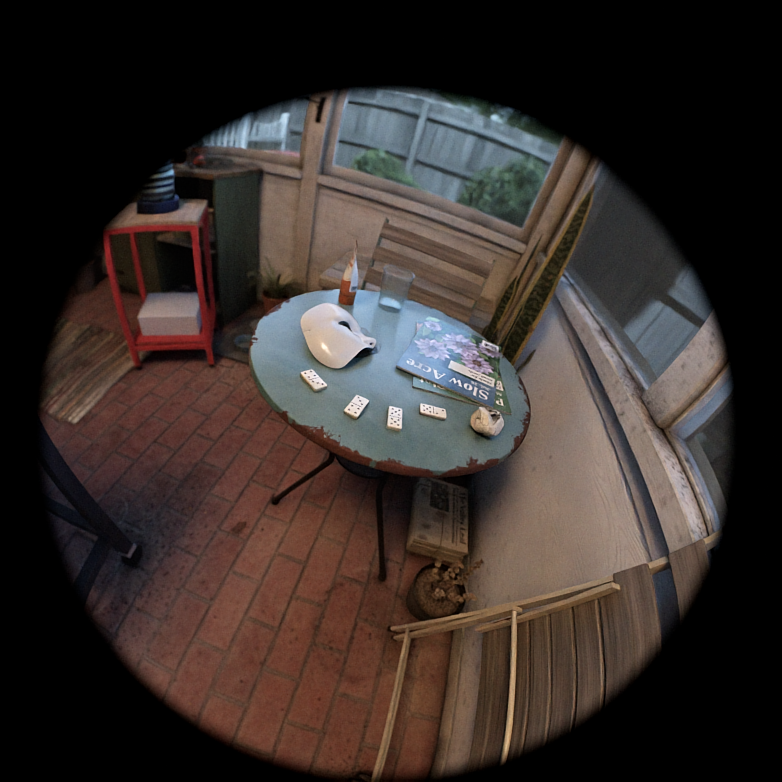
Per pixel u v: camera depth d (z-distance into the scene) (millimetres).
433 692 821
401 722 751
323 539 1056
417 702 794
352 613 921
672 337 542
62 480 499
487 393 606
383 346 643
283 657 794
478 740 447
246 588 889
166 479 1041
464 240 1485
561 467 738
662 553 386
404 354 624
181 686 670
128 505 942
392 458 445
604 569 492
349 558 1035
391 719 663
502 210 1398
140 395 1247
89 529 682
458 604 890
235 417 1306
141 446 1095
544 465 820
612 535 505
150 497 982
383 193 1393
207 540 949
